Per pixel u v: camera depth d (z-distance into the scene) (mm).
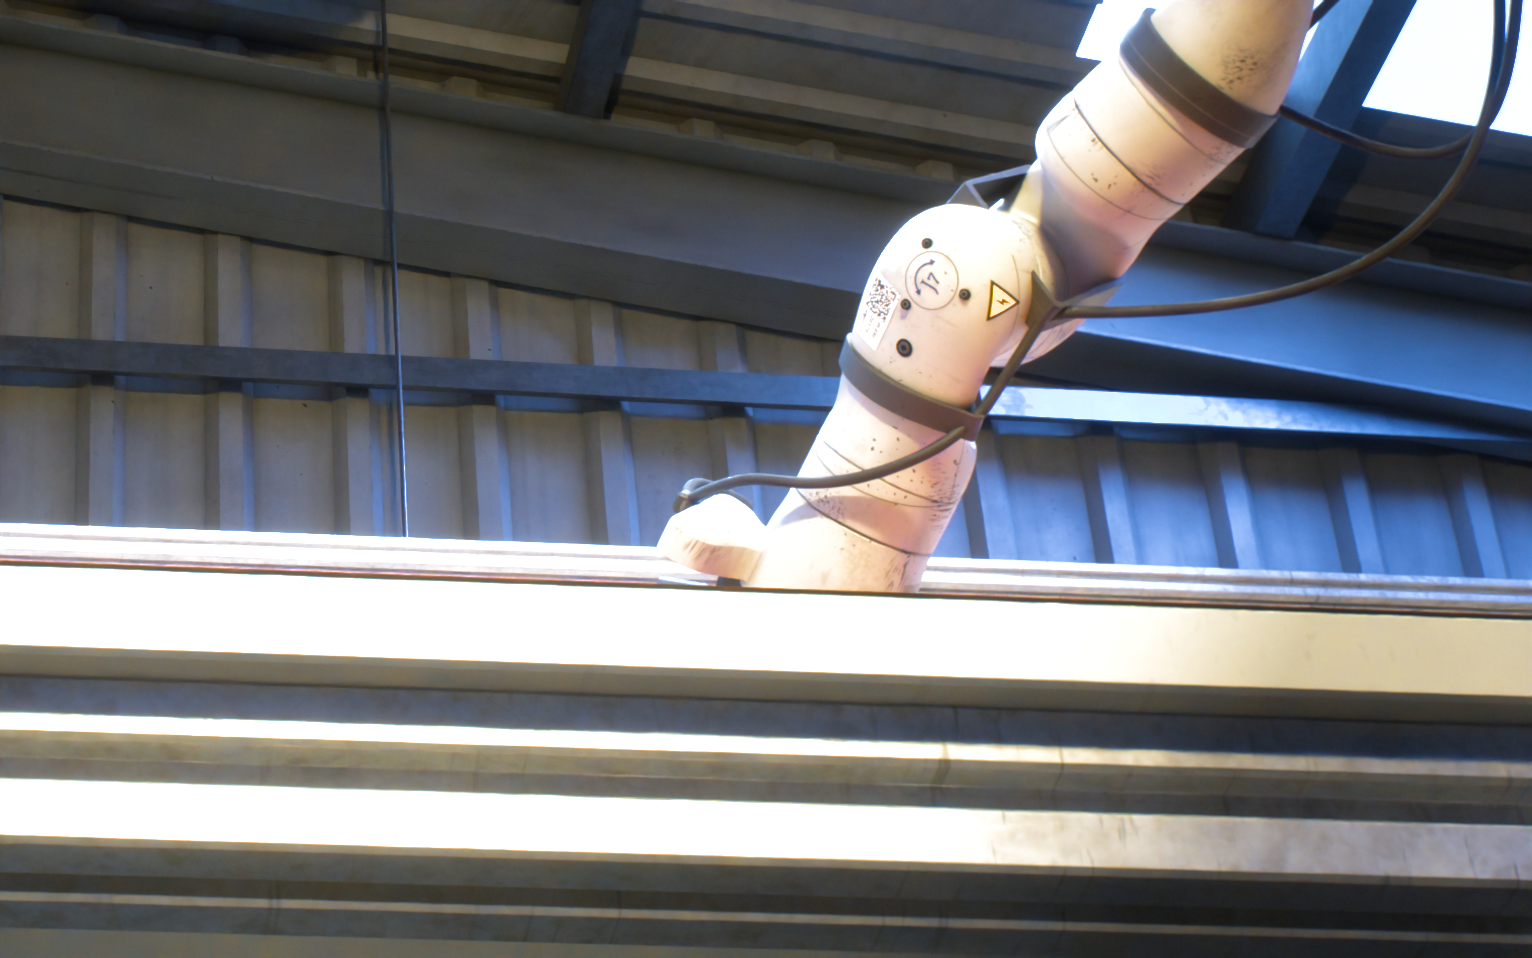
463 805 918
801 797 940
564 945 1049
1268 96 1658
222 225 5877
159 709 927
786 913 941
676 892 942
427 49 6113
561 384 5700
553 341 5882
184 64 5963
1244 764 946
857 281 5885
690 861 916
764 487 5763
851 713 944
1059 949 955
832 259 5905
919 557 1742
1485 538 5823
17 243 5881
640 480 5745
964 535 5750
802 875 922
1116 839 930
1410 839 937
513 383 5691
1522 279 6146
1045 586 2507
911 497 1725
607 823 919
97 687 929
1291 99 5868
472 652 933
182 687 931
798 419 5845
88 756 928
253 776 930
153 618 930
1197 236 5963
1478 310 5986
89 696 927
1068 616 955
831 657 941
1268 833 934
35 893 926
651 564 2489
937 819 928
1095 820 932
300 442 5719
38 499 5608
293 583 940
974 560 2514
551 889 939
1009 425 5882
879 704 947
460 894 936
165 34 6164
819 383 5753
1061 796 947
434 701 935
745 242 5906
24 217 5912
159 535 2467
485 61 6117
